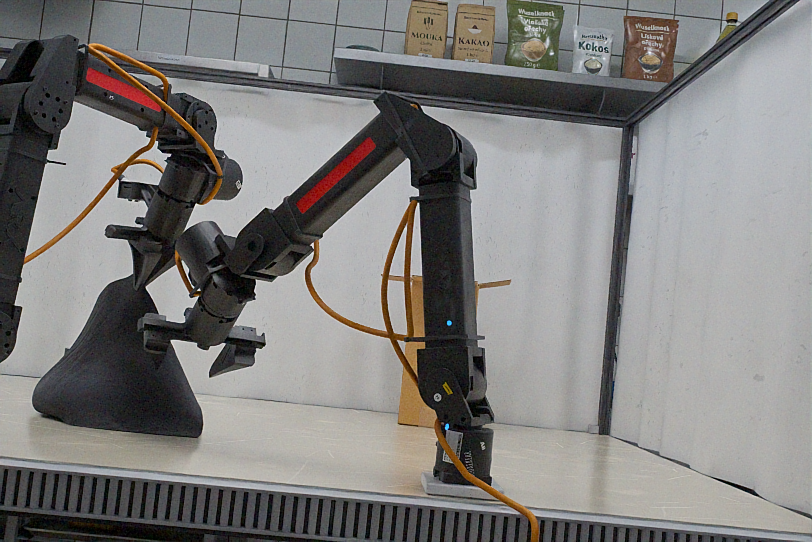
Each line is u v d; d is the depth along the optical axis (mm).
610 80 2570
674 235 1711
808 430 1118
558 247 1993
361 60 2557
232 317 1152
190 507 906
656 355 1729
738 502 1137
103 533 2115
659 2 2858
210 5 2821
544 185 2007
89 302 1938
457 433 978
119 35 2807
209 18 2818
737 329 1356
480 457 978
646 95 2611
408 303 1005
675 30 2718
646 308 1837
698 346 1535
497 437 1648
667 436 1609
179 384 1287
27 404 1411
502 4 2845
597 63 2695
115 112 1153
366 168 1061
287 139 1991
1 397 1472
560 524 921
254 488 909
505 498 933
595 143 2021
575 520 921
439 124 1012
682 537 925
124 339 1283
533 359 1981
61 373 1291
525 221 1996
